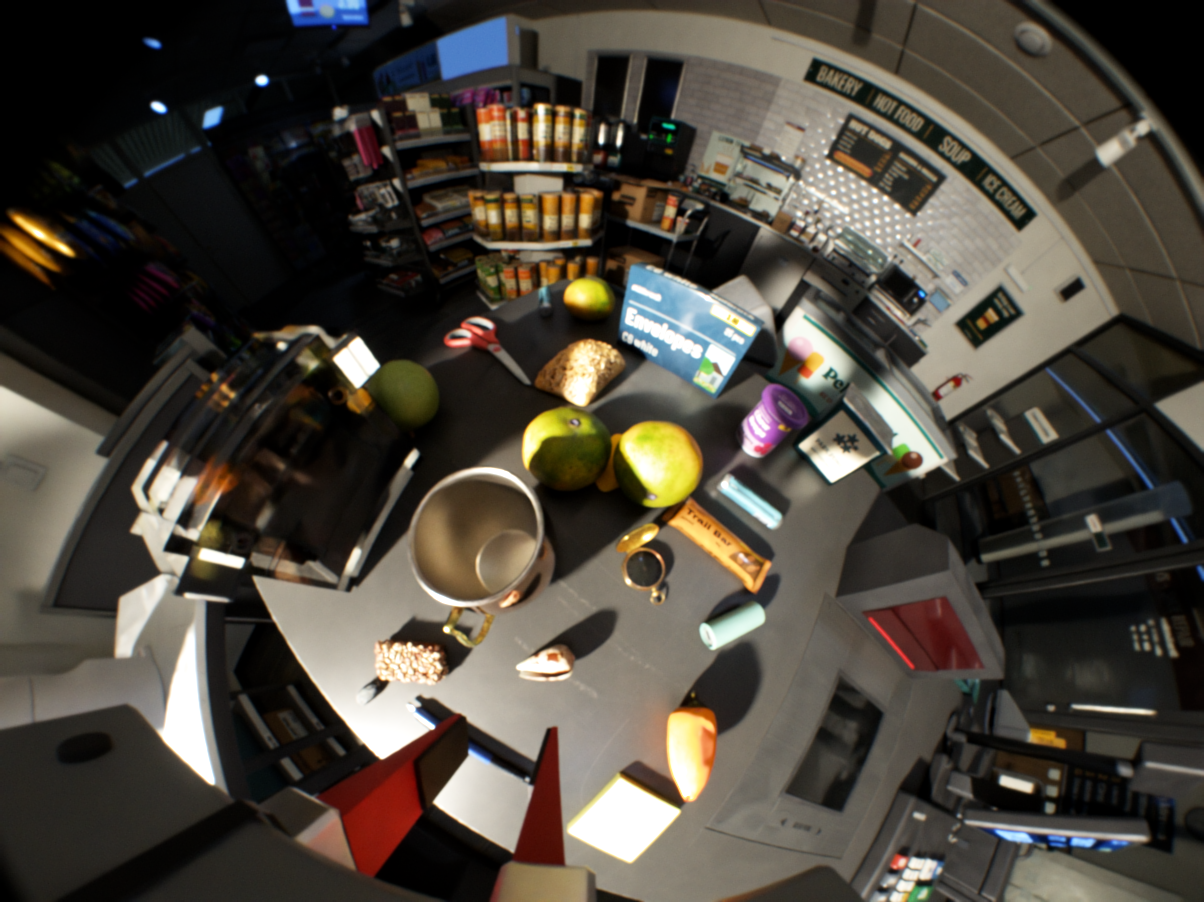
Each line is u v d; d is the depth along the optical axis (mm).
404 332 1374
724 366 266
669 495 206
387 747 156
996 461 1101
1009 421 982
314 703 737
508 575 215
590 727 196
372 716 160
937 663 206
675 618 232
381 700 167
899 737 238
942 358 1427
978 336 983
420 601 197
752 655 235
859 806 202
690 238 1104
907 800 189
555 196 591
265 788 303
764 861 172
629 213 989
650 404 292
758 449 285
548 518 161
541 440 188
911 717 250
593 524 241
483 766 171
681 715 182
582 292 269
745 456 297
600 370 256
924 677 241
